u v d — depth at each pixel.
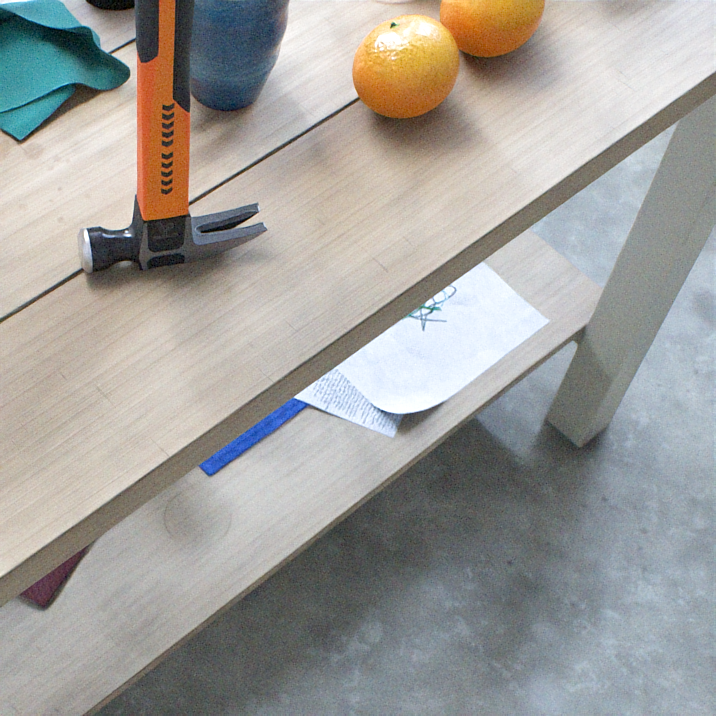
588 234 2.098
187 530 1.538
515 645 1.724
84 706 1.421
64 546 0.794
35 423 0.821
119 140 0.948
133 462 0.810
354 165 0.947
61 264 0.887
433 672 1.699
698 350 1.989
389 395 1.648
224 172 0.937
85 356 0.849
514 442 1.887
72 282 0.880
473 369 1.677
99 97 0.969
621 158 1.003
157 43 0.723
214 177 0.934
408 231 0.917
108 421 0.824
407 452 1.608
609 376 1.740
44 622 1.469
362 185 0.937
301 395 1.637
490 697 1.685
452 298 1.726
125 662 1.449
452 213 0.928
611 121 0.983
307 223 0.917
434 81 0.921
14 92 0.960
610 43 1.027
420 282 0.896
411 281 0.894
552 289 1.752
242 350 0.858
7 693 1.424
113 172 0.932
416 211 0.927
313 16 1.026
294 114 0.970
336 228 0.916
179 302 0.875
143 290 0.879
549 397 1.931
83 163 0.935
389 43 0.919
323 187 0.935
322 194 0.931
